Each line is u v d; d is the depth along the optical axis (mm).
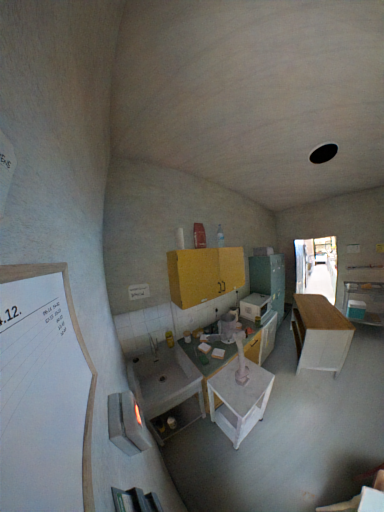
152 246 1141
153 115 598
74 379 149
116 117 529
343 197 1686
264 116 617
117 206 945
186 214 1396
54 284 197
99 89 226
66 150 206
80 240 414
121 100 420
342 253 1848
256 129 758
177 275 996
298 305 1542
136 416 226
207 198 1616
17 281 88
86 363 235
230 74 341
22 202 101
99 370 313
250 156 1127
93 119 304
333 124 476
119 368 582
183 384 646
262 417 631
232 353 937
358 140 486
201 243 1269
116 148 816
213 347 1055
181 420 638
